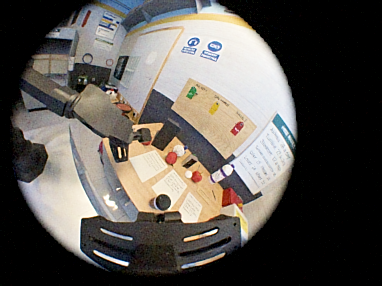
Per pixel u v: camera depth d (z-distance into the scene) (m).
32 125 0.541
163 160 0.516
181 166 0.541
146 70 0.931
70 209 0.115
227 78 0.402
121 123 0.132
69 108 0.072
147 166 0.425
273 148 0.187
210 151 0.608
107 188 0.836
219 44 0.325
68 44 0.603
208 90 0.529
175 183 0.406
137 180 0.341
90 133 1.337
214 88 0.504
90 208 0.161
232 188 0.438
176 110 0.781
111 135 0.116
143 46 0.887
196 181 0.438
